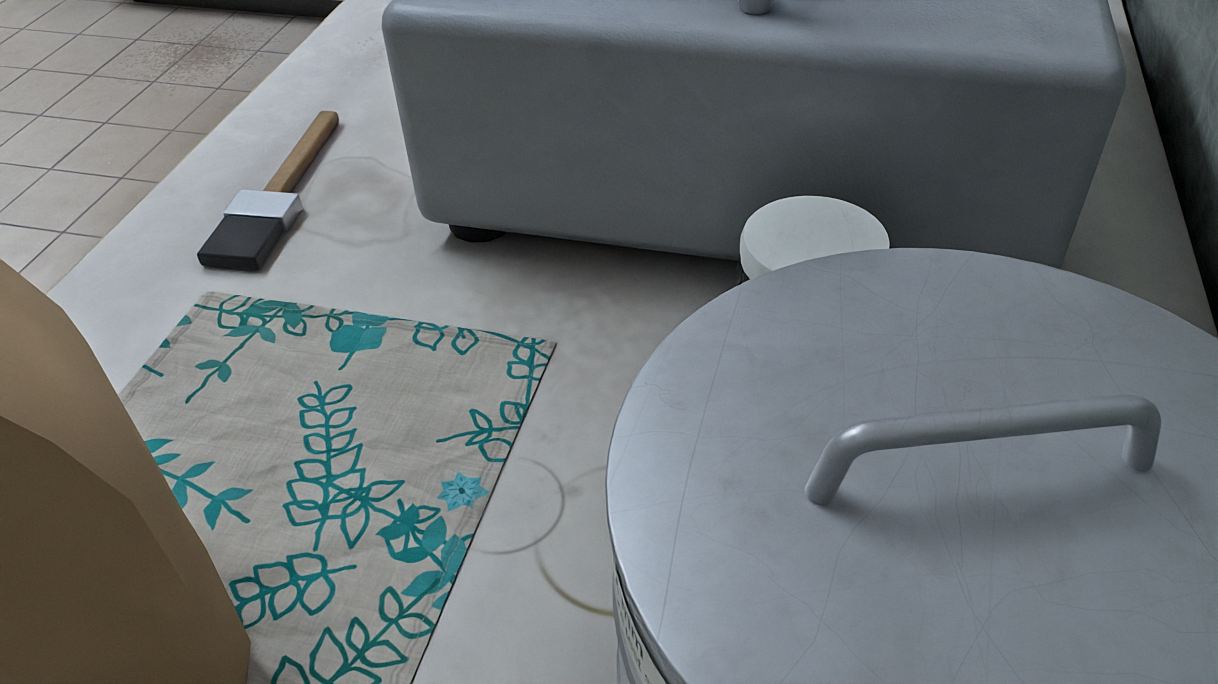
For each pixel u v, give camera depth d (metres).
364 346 0.531
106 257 0.599
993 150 0.463
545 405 0.497
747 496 0.268
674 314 0.544
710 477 0.273
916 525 0.259
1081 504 0.262
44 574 0.290
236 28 2.766
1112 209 0.601
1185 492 0.264
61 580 0.295
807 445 0.280
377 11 0.841
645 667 0.259
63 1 2.943
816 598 0.244
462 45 0.495
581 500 0.452
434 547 0.434
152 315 0.558
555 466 0.468
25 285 0.344
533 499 0.454
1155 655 0.230
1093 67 0.431
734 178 0.509
